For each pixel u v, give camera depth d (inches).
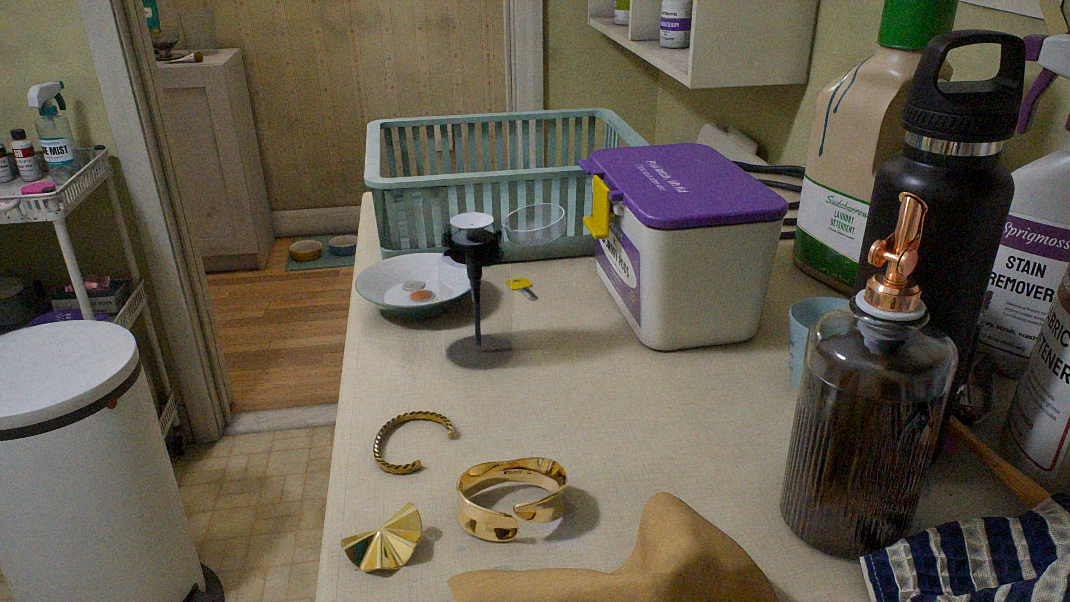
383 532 17.98
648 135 73.80
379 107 123.24
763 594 15.30
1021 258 22.94
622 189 25.53
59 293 68.13
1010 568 16.59
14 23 61.27
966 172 16.59
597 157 28.70
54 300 67.20
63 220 56.52
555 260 32.59
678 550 14.41
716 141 55.94
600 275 30.49
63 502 48.94
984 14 30.50
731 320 25.62
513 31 67.53
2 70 62.64
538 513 18.24
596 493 19.77
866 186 27.28
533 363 25.36
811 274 30.68
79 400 47.35
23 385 47.47
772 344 26.25
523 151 39.85
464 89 124.06
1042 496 18.23
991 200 16.52
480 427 22.31
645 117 72.94
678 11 50.44
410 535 17.98
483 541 18.34
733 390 23.83
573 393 23.79
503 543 18.27
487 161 39.74
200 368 77.01
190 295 74.87
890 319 15.64
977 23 30.92
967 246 16.95
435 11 118.06
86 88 64.22
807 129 45.06
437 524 18.86
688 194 24.99
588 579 13.97
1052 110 27.64
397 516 18.19
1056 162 21.74
